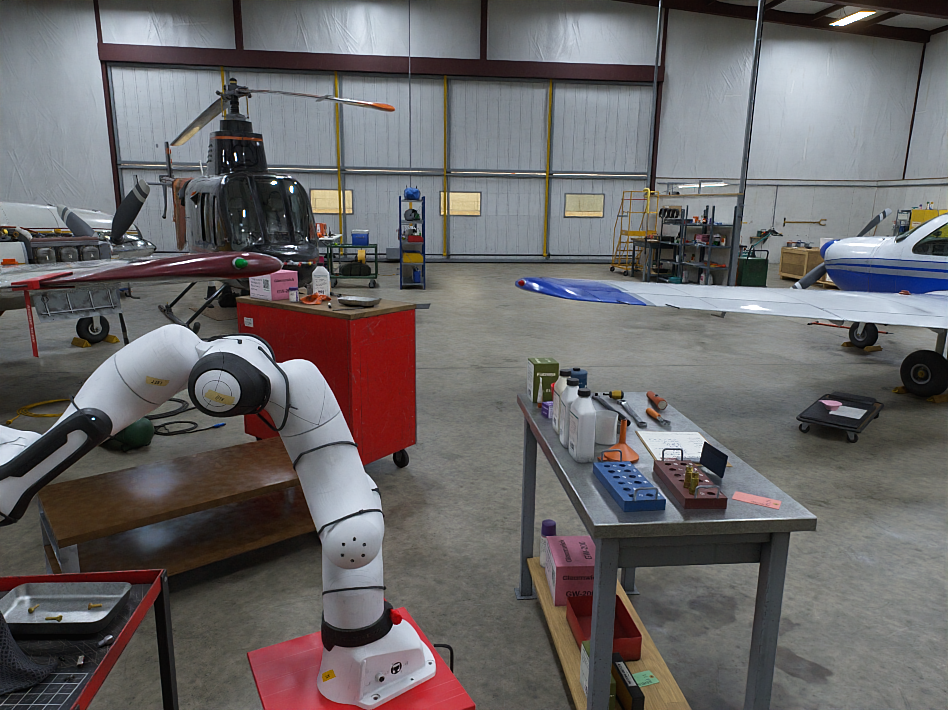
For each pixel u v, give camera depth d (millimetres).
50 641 1332
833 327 9828
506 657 2609
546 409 2554
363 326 3875
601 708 1872
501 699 2391
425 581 3118
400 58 17764
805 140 19638
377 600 1227
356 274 13420
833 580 3189
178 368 1080
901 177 20188
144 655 2599
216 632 2737
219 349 1074
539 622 2828
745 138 12185
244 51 17339
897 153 20020
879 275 7548
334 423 1138
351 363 3840
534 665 2567
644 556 1839
